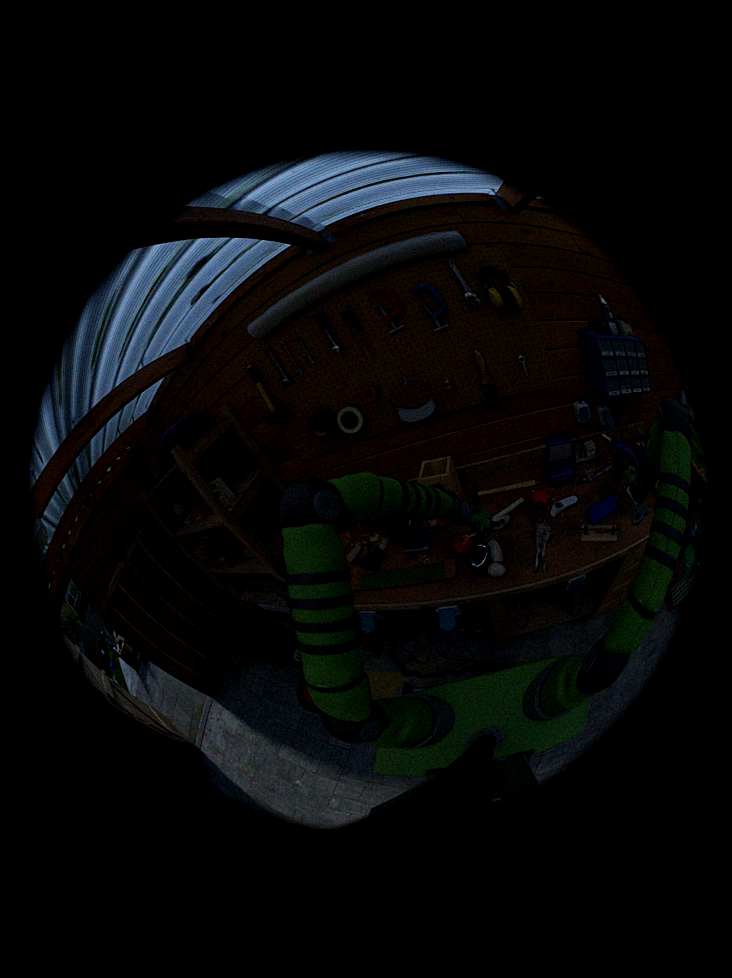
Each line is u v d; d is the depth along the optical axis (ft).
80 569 2.462
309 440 4.105
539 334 2.198
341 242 1.974
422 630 5.388
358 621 6.130
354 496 1.402
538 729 0.702
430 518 1.935
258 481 4.489
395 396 3.353
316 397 3.589
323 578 1.144
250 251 1.702
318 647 1.054
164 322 1.902
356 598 3.298
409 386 3.217
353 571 3.708
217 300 2.673
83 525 3.018
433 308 2.442
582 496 2.563
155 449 5.338
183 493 6.235
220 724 4.171
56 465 0.722
